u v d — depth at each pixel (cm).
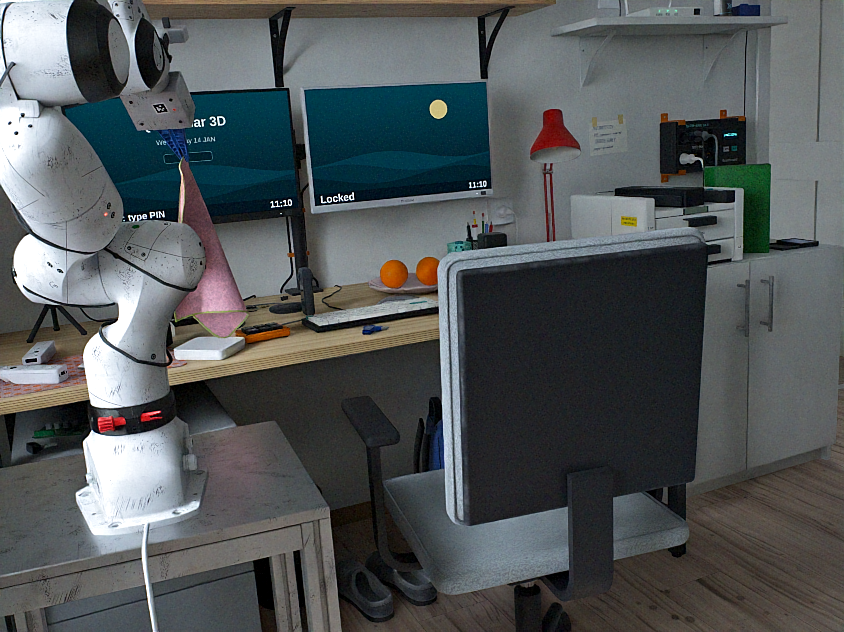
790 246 262.0
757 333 248.7
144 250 109.4
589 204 248.1
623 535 140.4
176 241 110.6
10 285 204.8
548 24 253.8
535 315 117.9
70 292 109.8
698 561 217.0
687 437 131.5
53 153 87.5
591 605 200.6
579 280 118.4
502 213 253.1
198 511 110.9
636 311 122.5
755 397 252.8
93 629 161.0
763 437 257.1
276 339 176.2
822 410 266.2
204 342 167.9
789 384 258.0
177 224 113.0
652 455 130.5
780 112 403.7
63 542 105.2
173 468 111.0
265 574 205.9
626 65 267.8
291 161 212.9
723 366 245.3
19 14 84.8
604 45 250.2
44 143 86.9
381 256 243.9
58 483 124.8
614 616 195.4
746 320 240.5
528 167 259.2
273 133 209.9
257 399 235.6
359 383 247.7
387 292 213.6
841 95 367.9
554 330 119.5
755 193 251.6
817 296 256.7
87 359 113.1
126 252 109.2
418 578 215.0
